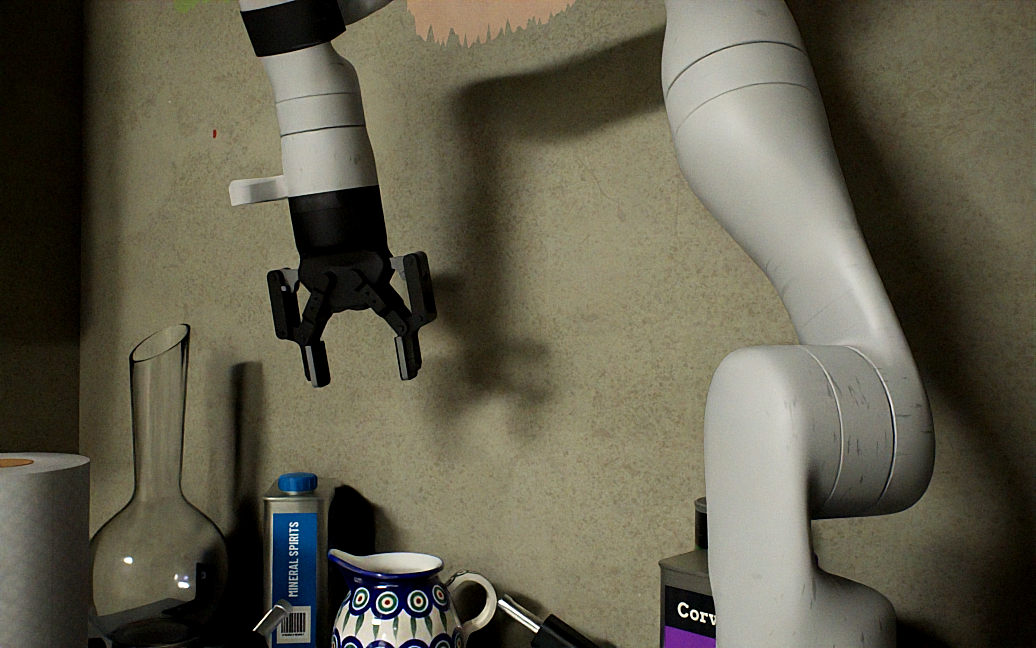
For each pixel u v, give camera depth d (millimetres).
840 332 557
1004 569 764
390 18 1057
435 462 1026
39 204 1256
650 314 909
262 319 1146
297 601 950
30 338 1247
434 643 848
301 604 950
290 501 949
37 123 1252
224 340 1176
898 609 802
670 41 634
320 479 1052
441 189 1024
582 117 944
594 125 938
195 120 1202
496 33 991
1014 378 761
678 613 701
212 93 1188
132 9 1259
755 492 499
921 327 794
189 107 1207
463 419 1009
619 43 926
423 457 1033
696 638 691
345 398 1085
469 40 1007
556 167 958
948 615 783
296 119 801
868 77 815
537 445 967
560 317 955
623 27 924
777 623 493
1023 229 758
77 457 792
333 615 1048
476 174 1003
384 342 1059
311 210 808
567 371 951
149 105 1242
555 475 957
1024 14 759
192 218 1204
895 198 804
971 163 777
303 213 812
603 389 932
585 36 943
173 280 1219
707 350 882
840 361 513
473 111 1005
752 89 578
